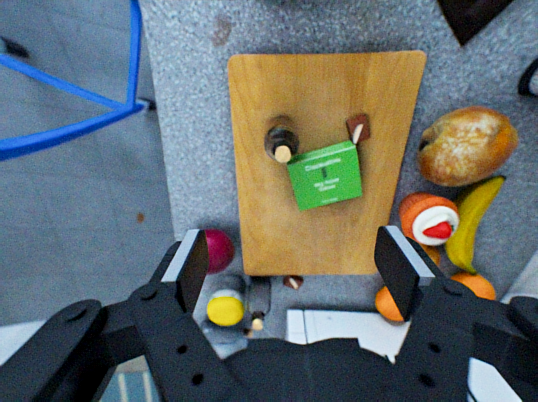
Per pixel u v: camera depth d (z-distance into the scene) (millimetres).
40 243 1553
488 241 477
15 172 1370
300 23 327
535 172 421
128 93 1019
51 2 1091
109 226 1514
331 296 532
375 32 333
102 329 87
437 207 381
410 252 111
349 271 475
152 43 335
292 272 474
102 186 1405
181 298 103
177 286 100
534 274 497
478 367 465
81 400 86
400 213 427
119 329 87
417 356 66
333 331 491
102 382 90
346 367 70
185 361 66
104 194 1426
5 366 77
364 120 346
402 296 110
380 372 69
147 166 1360
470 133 338
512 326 87
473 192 408
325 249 453
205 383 62
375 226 433
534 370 88
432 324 74
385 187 402
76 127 768
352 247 452
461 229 423
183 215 443
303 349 75
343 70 331
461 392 61
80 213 1474
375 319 520
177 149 393
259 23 327
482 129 335
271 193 403
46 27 1120
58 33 1124
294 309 546
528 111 382
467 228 419
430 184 426
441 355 67
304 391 65
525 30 344
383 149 376
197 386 61
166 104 366
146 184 1404
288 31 331
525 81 358
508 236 472
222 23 326
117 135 1289
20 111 1249
